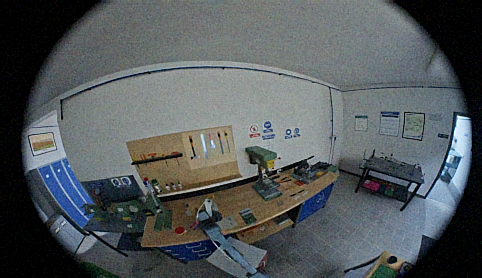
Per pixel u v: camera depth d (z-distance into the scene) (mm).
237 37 637
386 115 1382
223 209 1020
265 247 1016
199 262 739
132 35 278
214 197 1198
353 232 853
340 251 641
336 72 1297
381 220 783
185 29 426
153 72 799
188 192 1206
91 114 570
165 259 665
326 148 2251
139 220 697
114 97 675
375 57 560
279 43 738
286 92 1501
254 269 248
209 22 406
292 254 827
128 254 498
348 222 1074
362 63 799
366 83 1490
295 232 1206
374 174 1786
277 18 394
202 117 1140
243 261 274
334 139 2316
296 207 1260
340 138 2514
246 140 1404
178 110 1022
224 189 1392
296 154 1835
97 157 676
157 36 401
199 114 1120
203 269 633
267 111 1438
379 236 548
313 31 486
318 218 1375
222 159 1232
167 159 1050
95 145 652
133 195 907
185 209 996
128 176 869
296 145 1788
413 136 898
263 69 1282
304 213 1254
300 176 1516
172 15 253
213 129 1193
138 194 936
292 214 1354
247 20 425
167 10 198
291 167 1815
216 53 872
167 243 516
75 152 495
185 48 673
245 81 1232
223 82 1136
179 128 1066
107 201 724
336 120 2254
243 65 1169
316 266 546
